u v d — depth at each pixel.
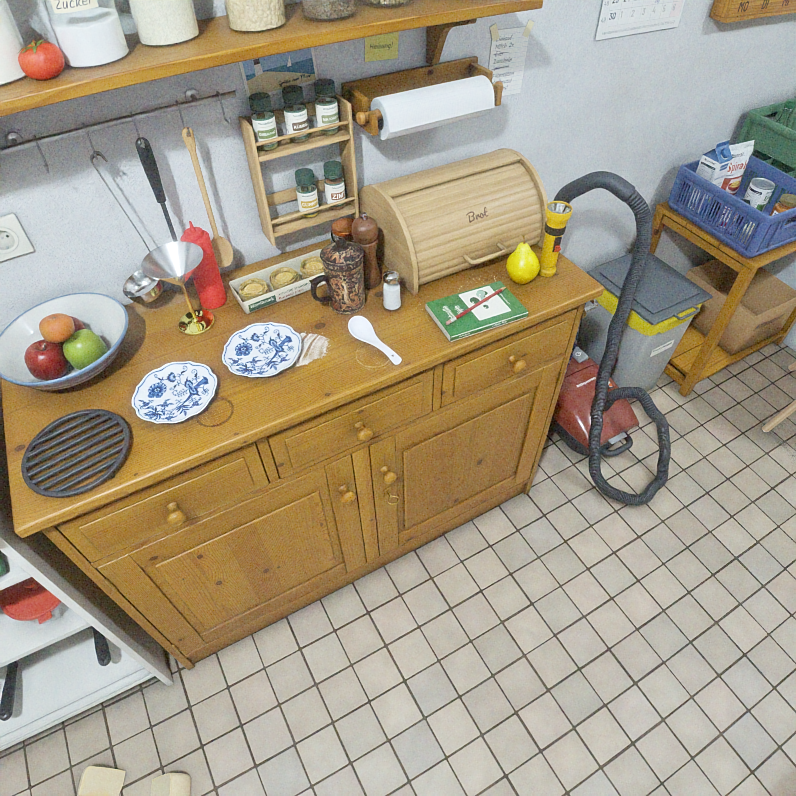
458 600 1.626
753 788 1.286
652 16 1.367
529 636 1.553
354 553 1.517
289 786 1.319
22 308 1.090
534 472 1.768
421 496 1.492
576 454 1.962
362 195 1.233
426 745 1.377
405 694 1.458
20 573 0.917
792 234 1.709
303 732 1.399
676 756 1.342
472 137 1.361
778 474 1.889
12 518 0.916
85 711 1.427
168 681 1.452
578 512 1.811
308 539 1.348
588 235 1.850
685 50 1.507
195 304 1.189
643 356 1.897
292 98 1.037
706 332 2.241
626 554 1.710
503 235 1.231
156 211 1.101
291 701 1.449
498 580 1.665
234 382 1.037
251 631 1.555
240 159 1.117
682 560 1.691
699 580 1.647
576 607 1.606
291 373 1.050
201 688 1.470
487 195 1.198
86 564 1.006
